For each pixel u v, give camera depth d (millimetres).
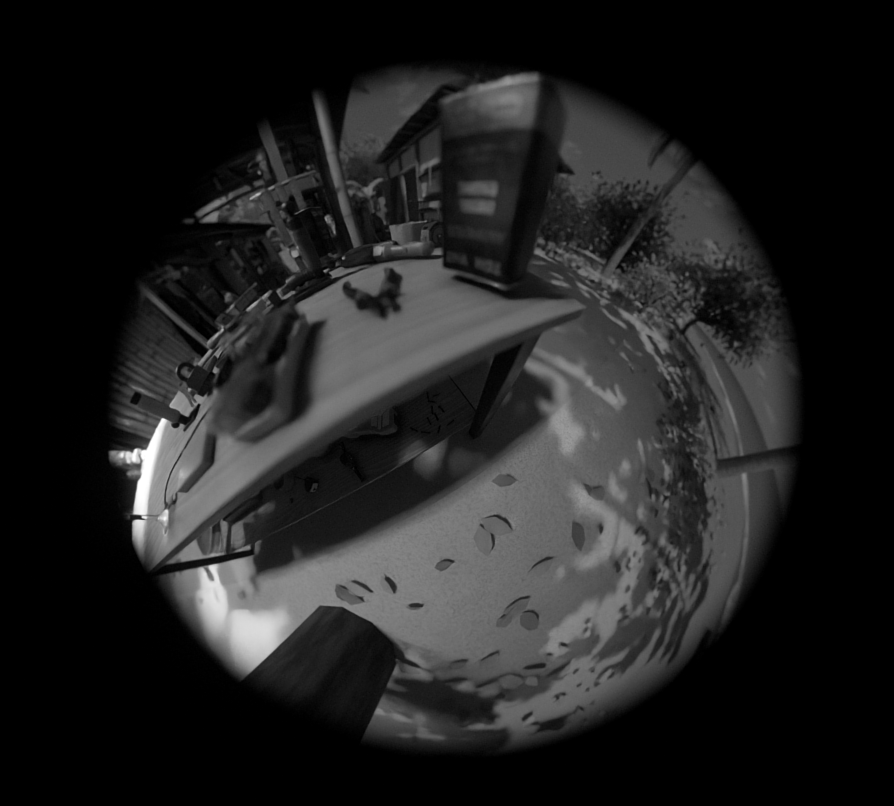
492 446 883
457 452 867
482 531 681
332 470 592
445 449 873
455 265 157
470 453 865
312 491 524
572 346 1295
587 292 2133
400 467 822
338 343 131
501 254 116
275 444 85
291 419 95
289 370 103
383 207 2509
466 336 131
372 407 111
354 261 241
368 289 184
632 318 1979
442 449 872
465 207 89
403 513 716
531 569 567
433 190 1429
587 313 1679
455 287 177
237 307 723
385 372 114
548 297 181
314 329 146
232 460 71
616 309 2006
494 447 881
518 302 165
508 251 110
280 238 2757
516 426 936
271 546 484
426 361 118
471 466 834
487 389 449
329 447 594
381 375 112
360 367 116
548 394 1041
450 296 164
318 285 199
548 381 1091
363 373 113
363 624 361
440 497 761
